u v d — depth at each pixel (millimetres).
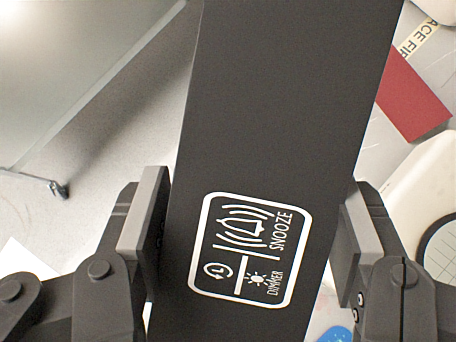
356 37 87
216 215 99
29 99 1123
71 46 1139
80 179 1431
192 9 1505
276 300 104
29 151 1104
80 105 1132
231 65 90
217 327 107
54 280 88
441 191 350
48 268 462
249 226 99
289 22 87
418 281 76
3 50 1163
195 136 94
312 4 86
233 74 90
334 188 96
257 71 90
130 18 1134
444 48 459
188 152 96
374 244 85
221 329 107
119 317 73
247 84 91
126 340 64
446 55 457
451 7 425
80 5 1161
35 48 1151
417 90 406
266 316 106
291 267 102
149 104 1454
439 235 339
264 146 94
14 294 77
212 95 92
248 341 108
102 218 1395
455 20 441
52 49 1144
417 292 74
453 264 334
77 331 71
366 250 84
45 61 1140
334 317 419
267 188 97
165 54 1484
